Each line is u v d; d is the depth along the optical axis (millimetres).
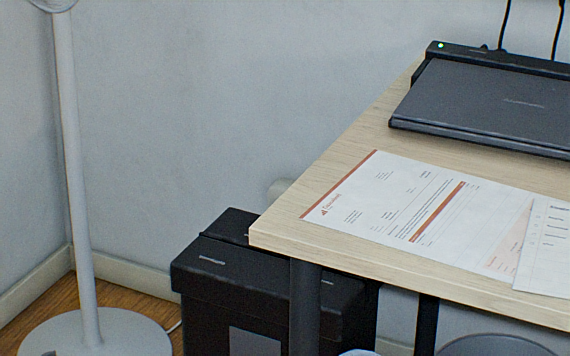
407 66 1903
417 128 1489
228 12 2020
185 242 2328
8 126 2198
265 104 2075
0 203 2232
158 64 2148
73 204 2030
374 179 1401
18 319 2341
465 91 1561
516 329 2046
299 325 1386
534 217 1320
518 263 1231
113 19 2148
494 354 1850
